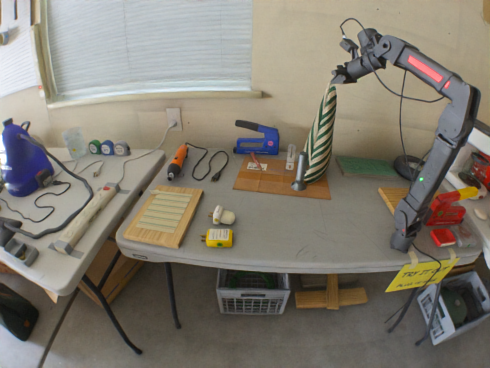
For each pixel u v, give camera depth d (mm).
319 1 695
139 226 573
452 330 657
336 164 919
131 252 549
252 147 985
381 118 926
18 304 700
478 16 532
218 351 876
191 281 1215
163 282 1193
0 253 419
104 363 727
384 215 644
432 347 738
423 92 824
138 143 1116
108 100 966
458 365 573
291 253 535
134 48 885
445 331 703
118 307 1015
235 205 691
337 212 663
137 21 814
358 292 1094
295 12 732
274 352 874
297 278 1243
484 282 927
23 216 569
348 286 1172
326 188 764
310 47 803
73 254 484
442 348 708
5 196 657
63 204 654
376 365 748
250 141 951
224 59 900
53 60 905
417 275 515
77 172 839
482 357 526
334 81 664
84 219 567
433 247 513
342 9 699
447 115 327
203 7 779
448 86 319
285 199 718
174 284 1188
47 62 887
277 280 1235
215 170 864
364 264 498
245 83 1006
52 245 496
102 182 779
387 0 639
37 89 957
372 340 870
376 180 817
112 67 941
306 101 929
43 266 431
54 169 859
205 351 872
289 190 753
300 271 519
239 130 1034
